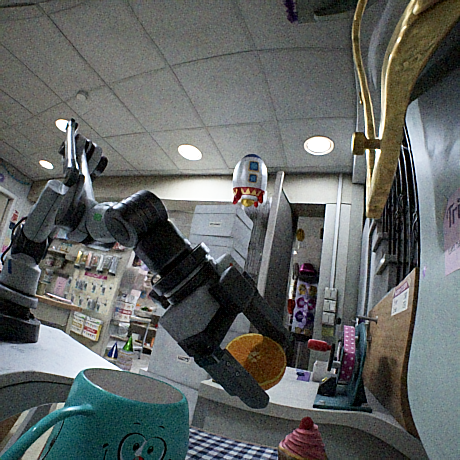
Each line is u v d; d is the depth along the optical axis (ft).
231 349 1.010
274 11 3.815
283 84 5.489
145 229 0.857
